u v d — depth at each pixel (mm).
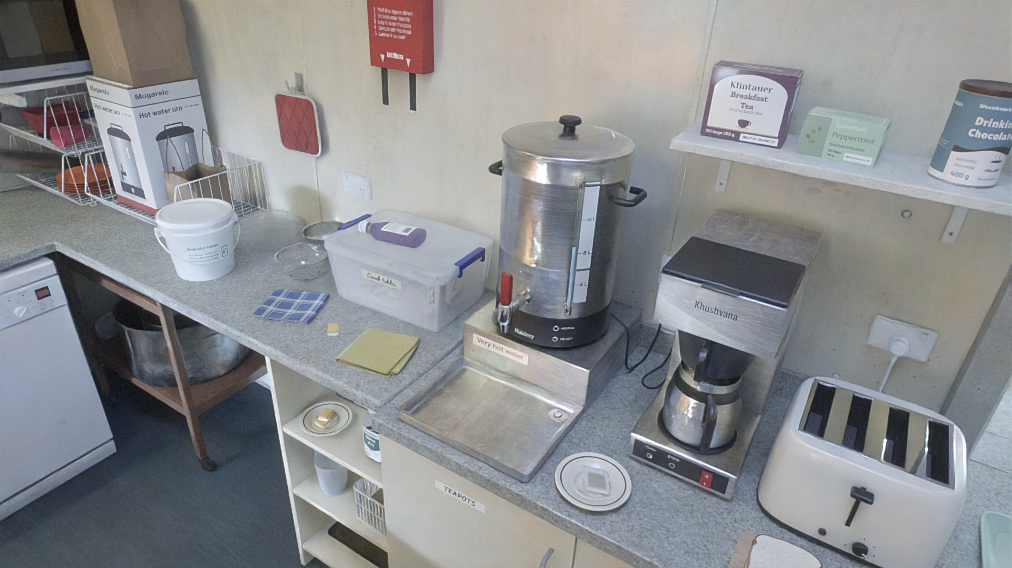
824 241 1312
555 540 1223
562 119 1272
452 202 1819
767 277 1055
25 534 2114
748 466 1280
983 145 982
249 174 2291
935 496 985
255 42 2001
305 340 1607
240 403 2731
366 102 1846
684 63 1323
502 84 1578
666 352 1605
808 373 1443
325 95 1925
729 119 1186
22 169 2326
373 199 1992
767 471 1159
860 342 1353
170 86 2096
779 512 1138
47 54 1996
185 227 1743
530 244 1296
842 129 1087
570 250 1280
